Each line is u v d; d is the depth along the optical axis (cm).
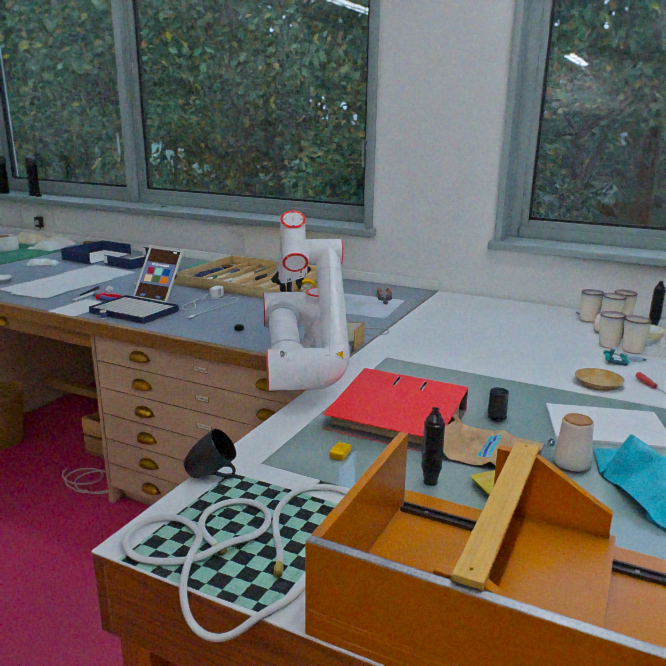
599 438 169.7
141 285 288.4
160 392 257.5
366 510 117.8
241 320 262.7
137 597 122.4
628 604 110.5
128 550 122.9
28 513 283.2
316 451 162.6
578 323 265.0
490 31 269.2
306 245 197.9
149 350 253.6
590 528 123.8
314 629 104.3
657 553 126.5
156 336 245.1
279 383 178.0
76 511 285.1
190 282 310.5
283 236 201.7
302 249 197.4
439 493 145.4
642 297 272.6
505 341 242.8
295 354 179.2
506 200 286.4
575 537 123.2
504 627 88.0
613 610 109.1
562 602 106.7
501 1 264.1
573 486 122.9
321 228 323.1
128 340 252.3
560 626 84.1
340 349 182.7
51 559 254.6
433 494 145.0
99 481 308.2
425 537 127.2
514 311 279.8
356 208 333.0
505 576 112.5
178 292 301.5
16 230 429.4
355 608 99.0
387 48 289.8
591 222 286.6
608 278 276.4
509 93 269.5
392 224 312.7
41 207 415.3
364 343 238.6
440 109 287.2
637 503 142.7
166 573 118.9
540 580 111.7
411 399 178.2
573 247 278.2
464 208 295.1
